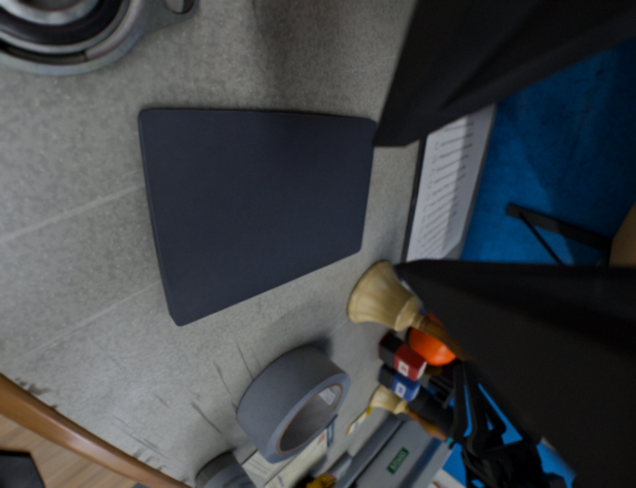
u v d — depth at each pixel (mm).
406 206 312
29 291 97
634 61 276
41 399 113
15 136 78
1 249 85
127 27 78
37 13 61
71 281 108
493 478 172
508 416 198
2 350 95
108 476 368
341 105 184
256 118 137
